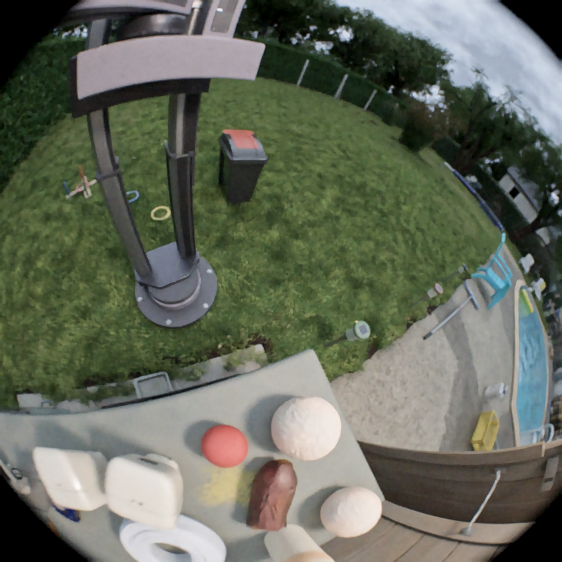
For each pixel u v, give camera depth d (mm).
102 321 783
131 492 85
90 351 696
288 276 1331
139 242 728
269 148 2193
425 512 306
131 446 185
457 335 1631
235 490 201
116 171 425
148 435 208
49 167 1045
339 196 2051
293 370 343
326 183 2111
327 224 1768
